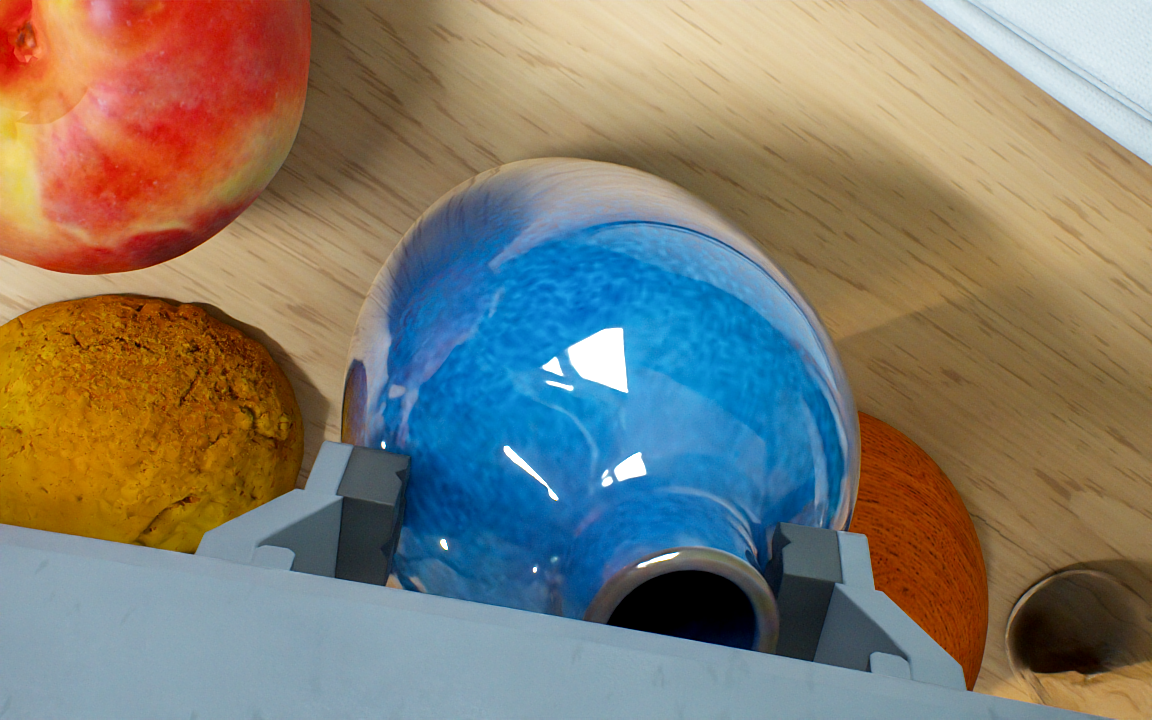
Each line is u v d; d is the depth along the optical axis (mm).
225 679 207
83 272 305
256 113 294
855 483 298
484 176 340
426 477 277
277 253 377
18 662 205
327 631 218
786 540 269
